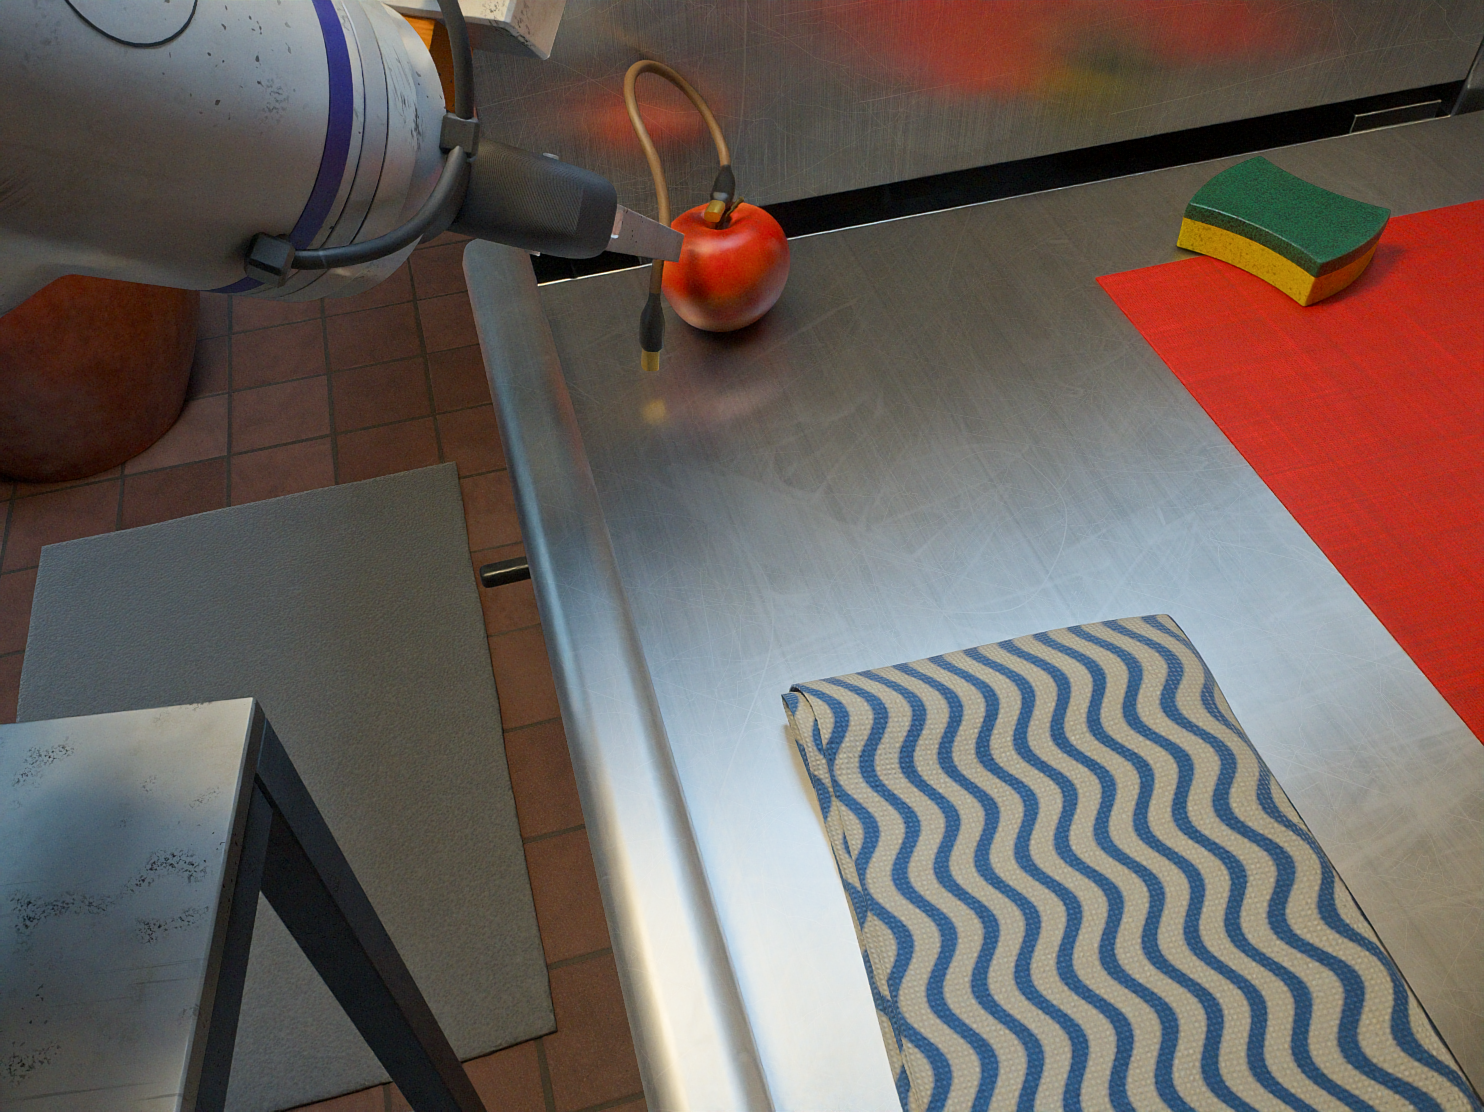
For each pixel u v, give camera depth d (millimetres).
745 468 560
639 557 525
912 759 438
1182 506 536
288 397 1951
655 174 558
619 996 1275
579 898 1351
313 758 1479
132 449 1841
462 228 414
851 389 596
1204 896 407
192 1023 473
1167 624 482
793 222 717
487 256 612
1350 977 388
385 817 1420
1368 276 643
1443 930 402
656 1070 343
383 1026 796
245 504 1773
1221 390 585
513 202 412
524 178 411
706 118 623
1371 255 643
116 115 270
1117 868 415
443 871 1371
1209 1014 380
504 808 1419
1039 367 603
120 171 279
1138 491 543
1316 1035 375
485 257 611
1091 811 429
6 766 556
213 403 1946
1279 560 513
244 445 1877
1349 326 615
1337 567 508
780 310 640
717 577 516
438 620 1616
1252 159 673
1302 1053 372
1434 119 752
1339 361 597
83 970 489
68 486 1827
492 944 1308
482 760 1464
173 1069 461
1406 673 472
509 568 912
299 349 2033
